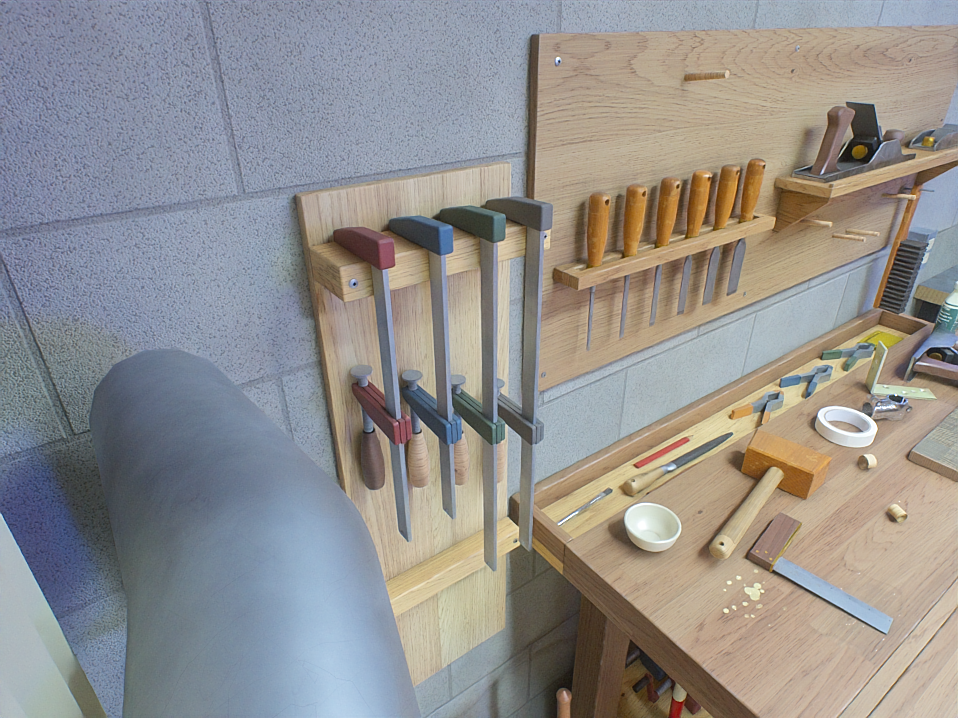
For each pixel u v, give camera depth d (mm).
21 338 537
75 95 494
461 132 718
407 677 230
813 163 1187
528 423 813
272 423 346
